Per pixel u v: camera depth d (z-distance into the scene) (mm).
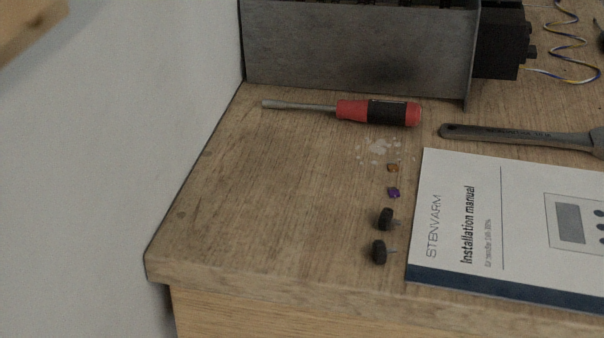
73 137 441
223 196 658
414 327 576
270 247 598
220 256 588
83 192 465
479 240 606
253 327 621
